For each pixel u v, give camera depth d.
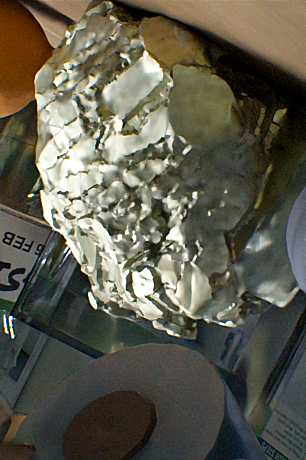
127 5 0.150
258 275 0.153
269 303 0.160
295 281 0.161
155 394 0.081
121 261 0.156
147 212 0.149
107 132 0.147
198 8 0.123
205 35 0.142
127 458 0.076
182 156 0.142
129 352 0.087
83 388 0.086
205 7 0.120
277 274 0.157
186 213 0.145
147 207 0.148
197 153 0.142
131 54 0.143
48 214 0.173
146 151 0.145
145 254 0.153
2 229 0.347
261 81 0.151
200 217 0.145
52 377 3.479
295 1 0.095
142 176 0.146
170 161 0.142
